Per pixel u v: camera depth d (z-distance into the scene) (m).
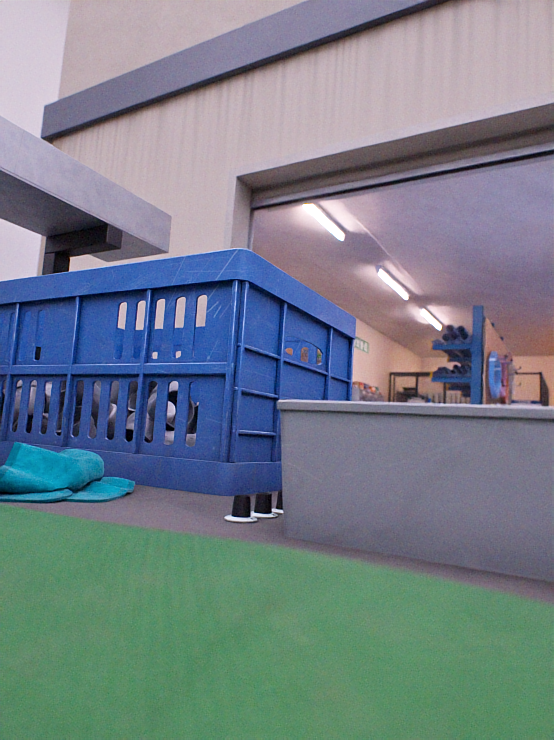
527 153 2.331
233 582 0.118
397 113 2.503
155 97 3.297
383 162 2.703
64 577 0.125
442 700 0.077
